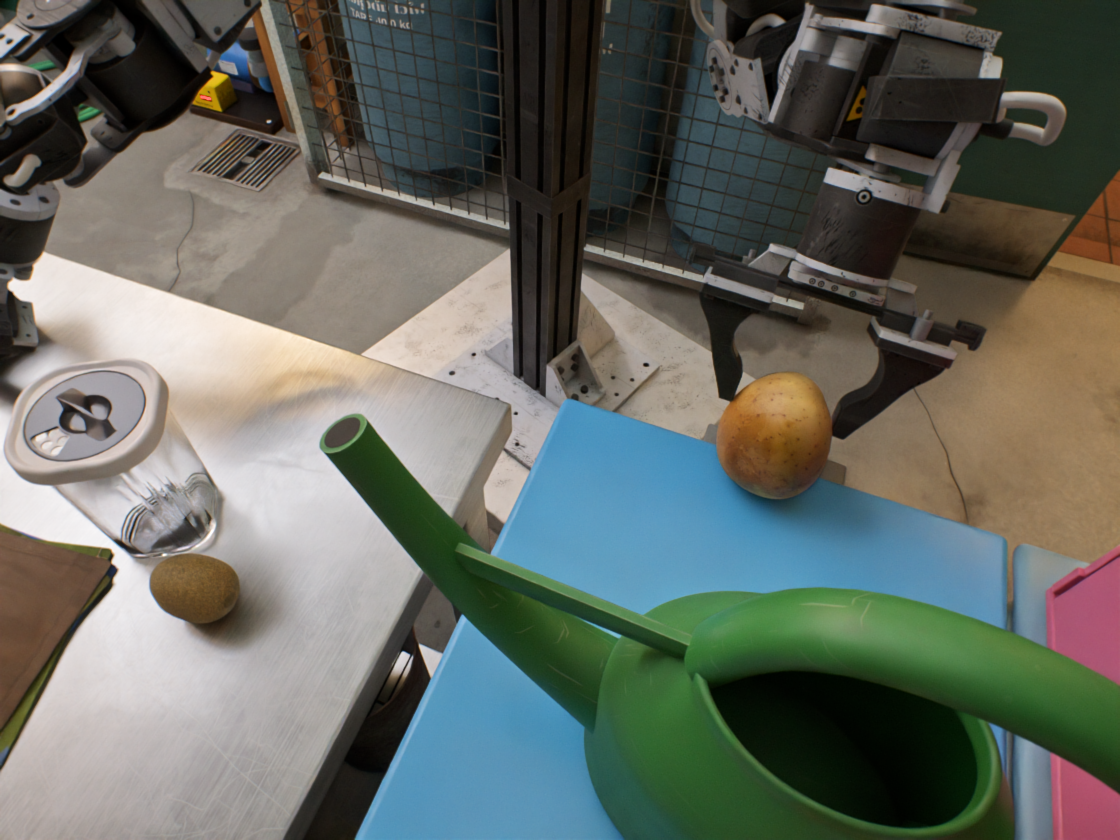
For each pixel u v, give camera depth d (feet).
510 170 2.400
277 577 1.584
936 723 1.047
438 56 5.445
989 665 0.632
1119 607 1.230
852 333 5.651
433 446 1.797
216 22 1.648
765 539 1.533
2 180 1.549
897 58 1.216
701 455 1.656
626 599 1.447
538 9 1.913
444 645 4.129
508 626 1.065
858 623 0.682
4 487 1.703
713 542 1.526
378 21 5.247
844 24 1.279
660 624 0.911
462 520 1.775
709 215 5.486
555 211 2.397
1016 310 5.839
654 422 3.175
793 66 1.589
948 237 5.927
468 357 3.333
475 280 3.685
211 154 6.862
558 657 1.083
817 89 1.476
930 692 0.643
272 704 1.426
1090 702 0.619
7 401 1.852
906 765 1.163
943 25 1.219
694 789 0.874
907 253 6.154
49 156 1.572
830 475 1.647
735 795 0.840
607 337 3.358
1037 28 4.642
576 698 1.096
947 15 1.224
